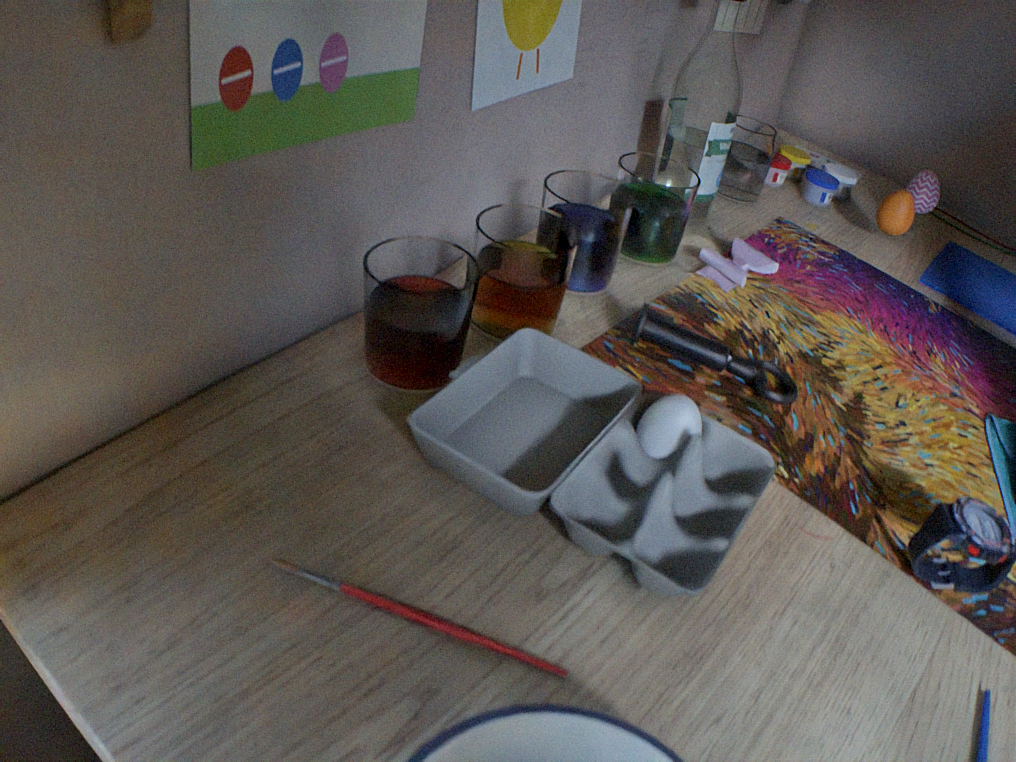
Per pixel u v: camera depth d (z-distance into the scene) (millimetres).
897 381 603
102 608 447
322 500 503
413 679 417
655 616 442
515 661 424
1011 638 420
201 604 450
